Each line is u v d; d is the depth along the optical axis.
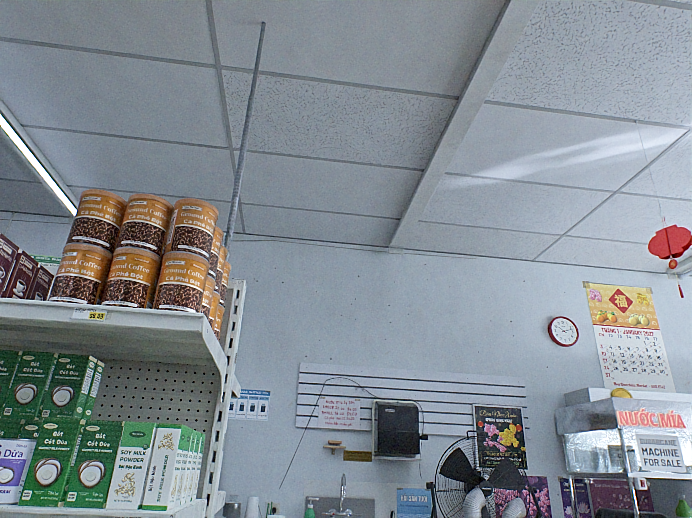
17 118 2.533
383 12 1.860
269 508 2.919
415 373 3.383
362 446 3.147
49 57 2.138
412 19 1.883
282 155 2.736
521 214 3.239
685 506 2.873
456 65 2.086
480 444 3.220
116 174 2.989
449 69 2.108
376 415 3.055
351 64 2.105
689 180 2.800
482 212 3.235
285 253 3.664
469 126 2.373
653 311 3.879
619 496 3.229
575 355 3.627
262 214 3.388
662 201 3.023
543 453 3.285
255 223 3.518
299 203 3.227
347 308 3.542
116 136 2.637
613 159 2.648
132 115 2.473
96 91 2.322
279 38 1.993
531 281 3.850
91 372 1.077
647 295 3.937
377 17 1.881
